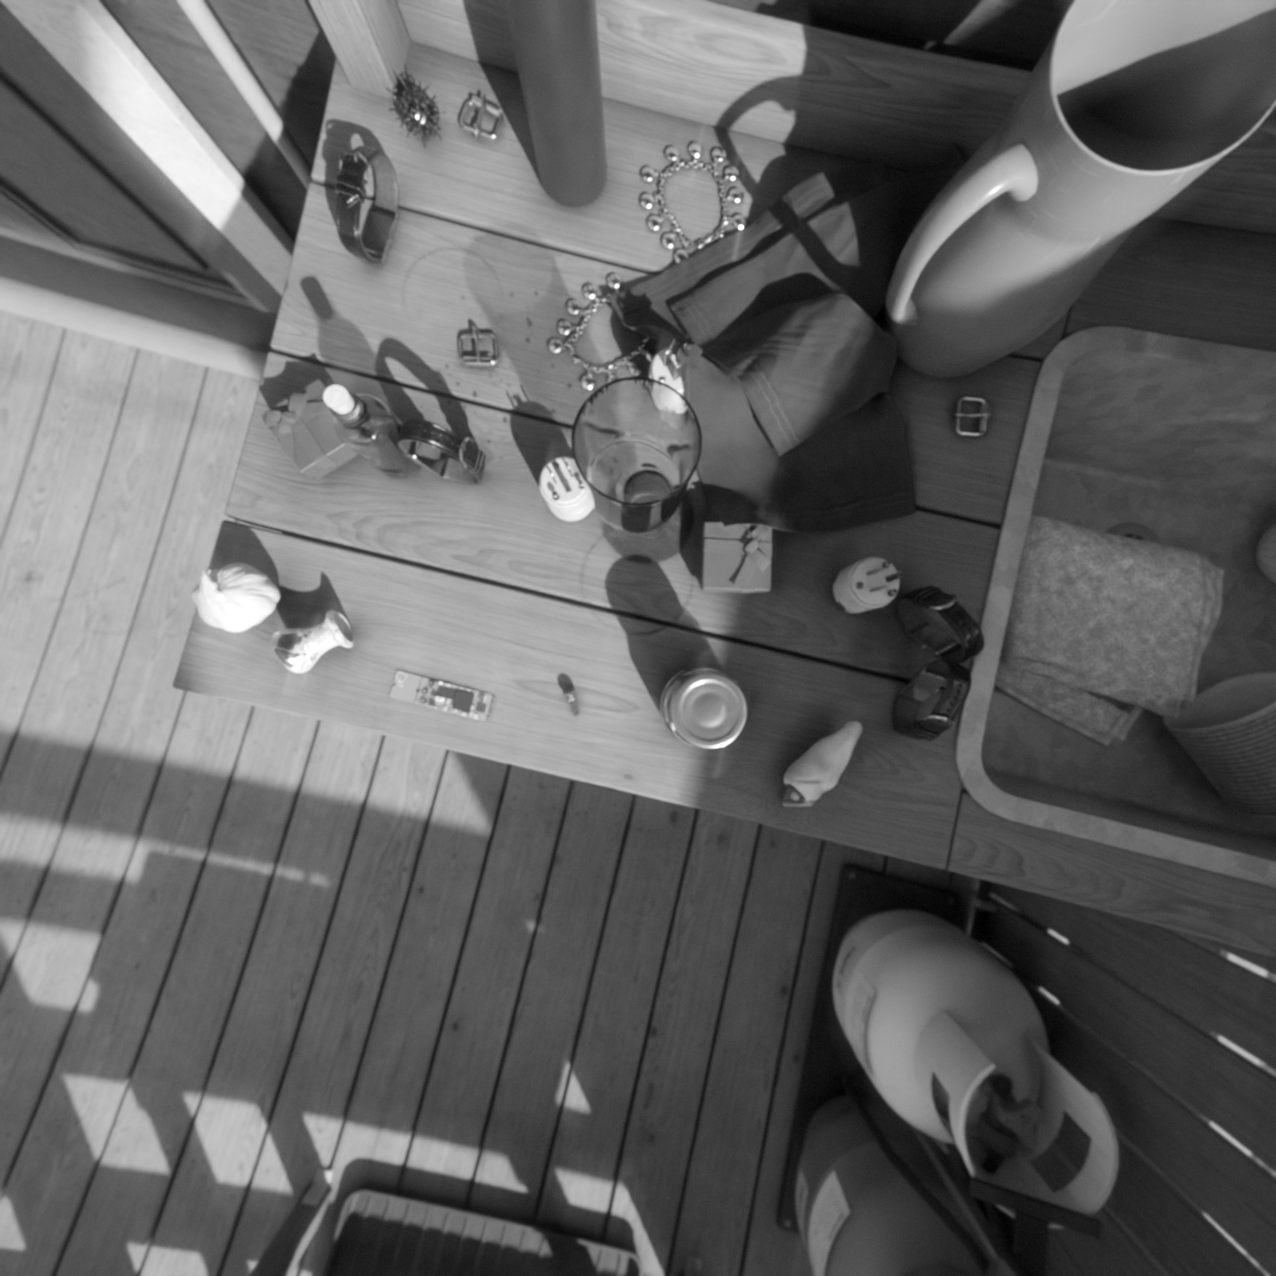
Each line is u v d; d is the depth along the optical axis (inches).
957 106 17.62
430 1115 50.21
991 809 18.50
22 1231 49.51
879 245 17.99
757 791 18.55
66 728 51.64
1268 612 25.62
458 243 19.44
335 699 18.54
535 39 14.80
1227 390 20.26
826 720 18.71
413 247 19.41
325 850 51.30
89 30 24.27
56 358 53.60
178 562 52.56
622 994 50.93
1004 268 14.70
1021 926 45.90
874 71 17.21
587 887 51.41
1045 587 24.17
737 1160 50.33
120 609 52.27
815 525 18.68
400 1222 49.59
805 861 51.79
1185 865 18.61
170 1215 49.63
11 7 24.52
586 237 19.51
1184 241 19.75
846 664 18.94
